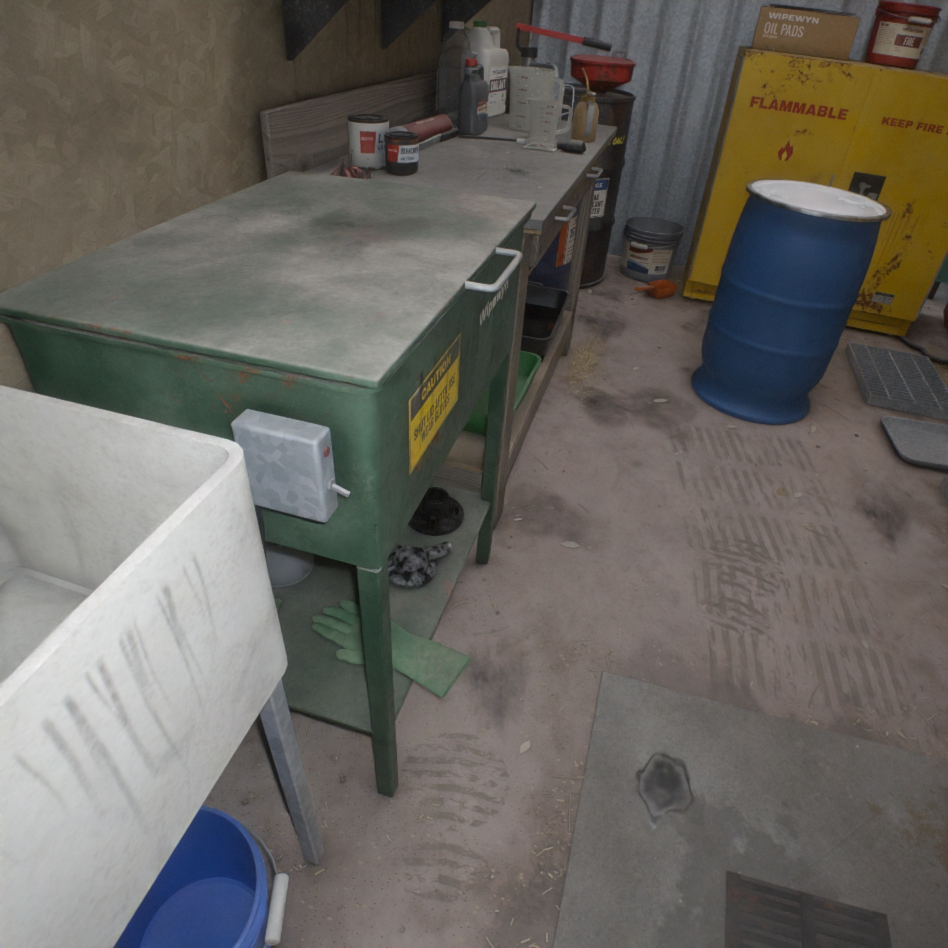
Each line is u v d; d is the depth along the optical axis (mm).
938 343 3023
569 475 1996
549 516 1837
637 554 1733
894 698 1402
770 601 1621
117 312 690
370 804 1163
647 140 3252
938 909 1048
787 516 1897
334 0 1208
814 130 2596
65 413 600
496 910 1033
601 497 1919
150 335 652
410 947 984
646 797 1197
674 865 1100
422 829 1133
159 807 534
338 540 772
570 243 2695
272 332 668
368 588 817
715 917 1035
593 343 2754
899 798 1211
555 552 1721
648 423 2265
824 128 2580
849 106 2508
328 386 622
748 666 1456
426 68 2006
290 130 1325
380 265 841
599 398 2384
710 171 3113
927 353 2858
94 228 948
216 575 548
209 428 723
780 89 2547
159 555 467
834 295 2000
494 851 1110
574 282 2446
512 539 1752
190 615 522
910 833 1155
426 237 945
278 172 1321
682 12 2888
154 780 519
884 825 1167
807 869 1101
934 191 2588
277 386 656
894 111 2470
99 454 622
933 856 1122
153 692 494
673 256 3340
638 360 2652
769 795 1209
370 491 710
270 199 1069
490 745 1271
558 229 1612
